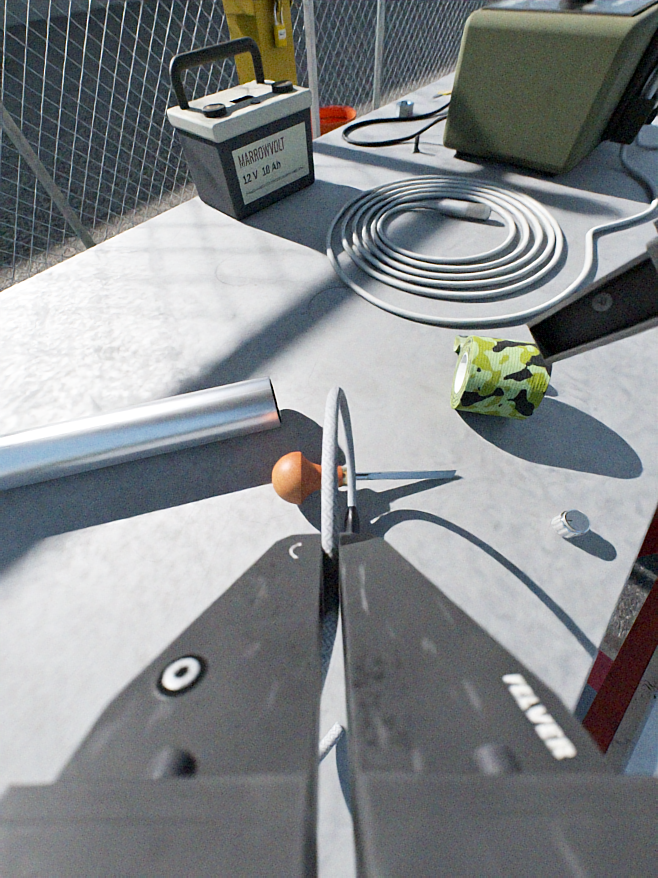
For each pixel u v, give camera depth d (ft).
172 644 0.202
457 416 0.821
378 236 1.282
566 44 1.148
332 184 1.545
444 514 0.693
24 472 0.702
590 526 0.664
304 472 0.648
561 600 0.598
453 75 2.366
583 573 0.619
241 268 1.219
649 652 0.706
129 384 0.942
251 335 1.022
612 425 0.783
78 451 0.701
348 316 1.043
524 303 1.029
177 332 1.050
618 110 1.345
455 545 0.659
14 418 0.900
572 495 0.699
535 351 0.679
